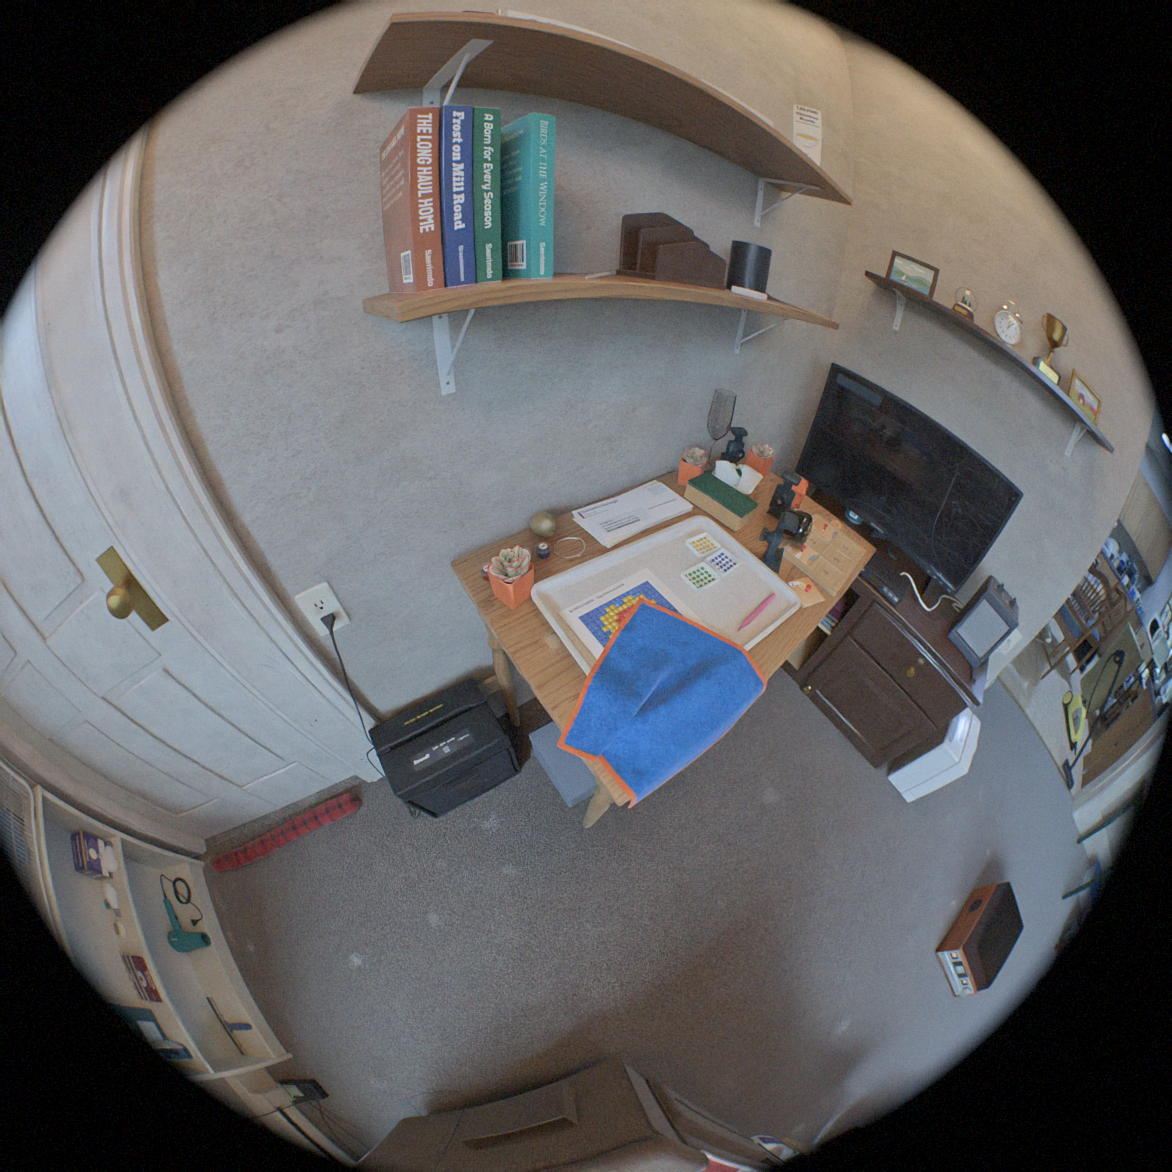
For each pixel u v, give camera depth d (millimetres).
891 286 571
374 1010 512
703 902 814
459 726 852
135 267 101
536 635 580
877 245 588
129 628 357
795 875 827
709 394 831
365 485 516
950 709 708
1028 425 441
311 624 600
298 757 830
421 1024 510
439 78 128
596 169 339
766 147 264
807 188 381
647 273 419
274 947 571
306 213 218
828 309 862
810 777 1053
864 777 1017
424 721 854
